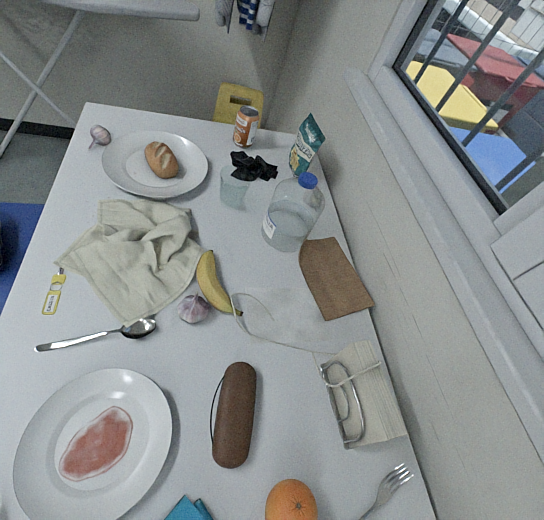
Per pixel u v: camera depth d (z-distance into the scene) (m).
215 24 1.442
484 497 0.478
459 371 0.528
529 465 0.420
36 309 0.554
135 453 0.467
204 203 0.803
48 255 0.618
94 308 0.581
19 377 0.491
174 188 0.787
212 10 1.397
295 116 1.392
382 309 0.737
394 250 0.706
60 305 0.568
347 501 0.505
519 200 0.453
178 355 0.570
